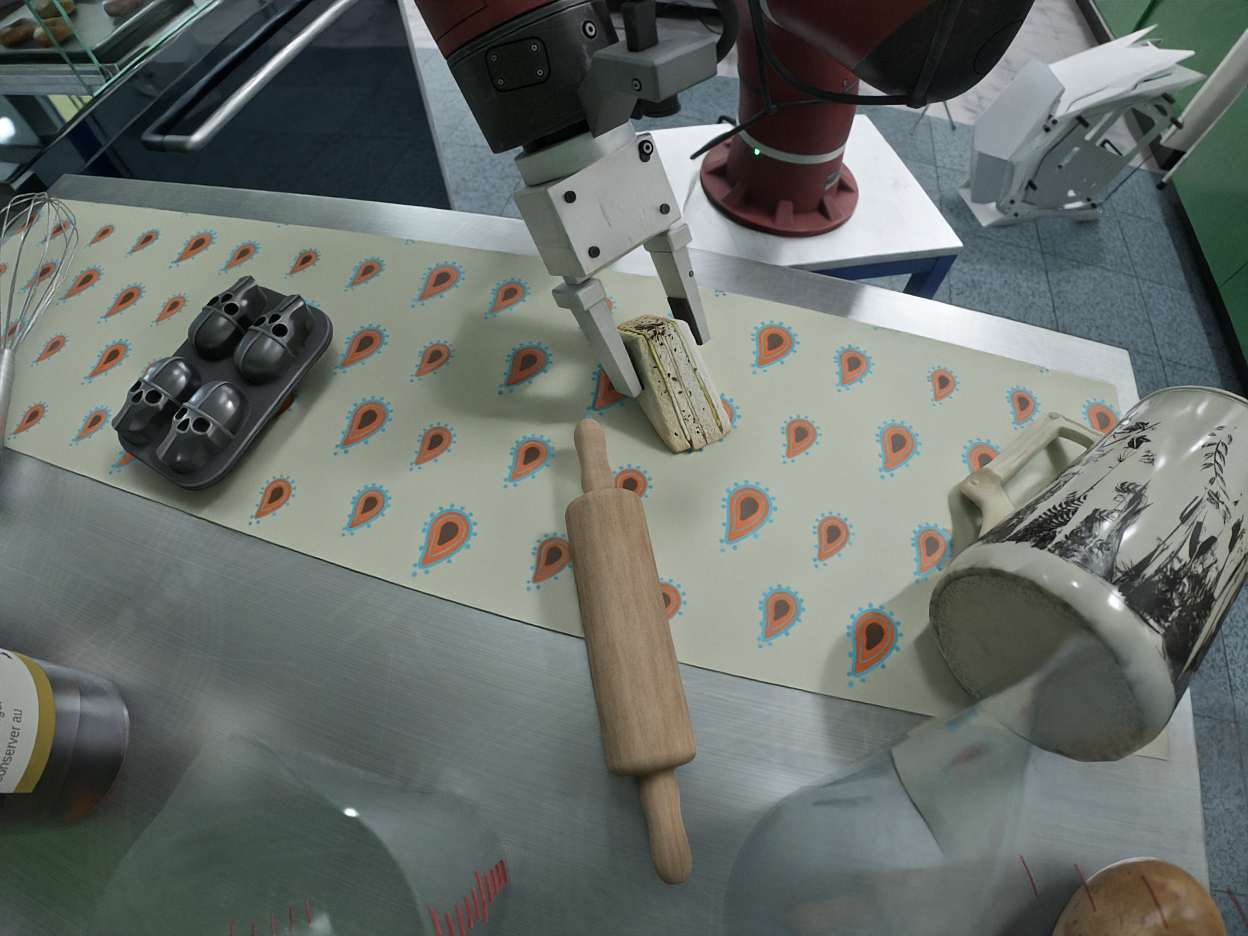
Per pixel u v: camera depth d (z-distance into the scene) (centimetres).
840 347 40.4
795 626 31.5
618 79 22.2
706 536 34.2
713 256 45.0
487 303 42.9
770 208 71.4
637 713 25.9
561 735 29.4
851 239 70.6
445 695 30.4
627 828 27.1
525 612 32.4
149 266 46.9
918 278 76.9
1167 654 19.5
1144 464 25.1
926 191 180.3
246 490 36.2
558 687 30.6
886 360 39.8
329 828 27.1
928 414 37.7
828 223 70.6
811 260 68.8
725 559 33.5
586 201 29.5
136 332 43.2
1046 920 23.9
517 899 25.6
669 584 32.9
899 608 31.7
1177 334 151.1
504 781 28.3
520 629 32.1
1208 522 22.4
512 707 30.1
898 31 36.4
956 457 36.1
